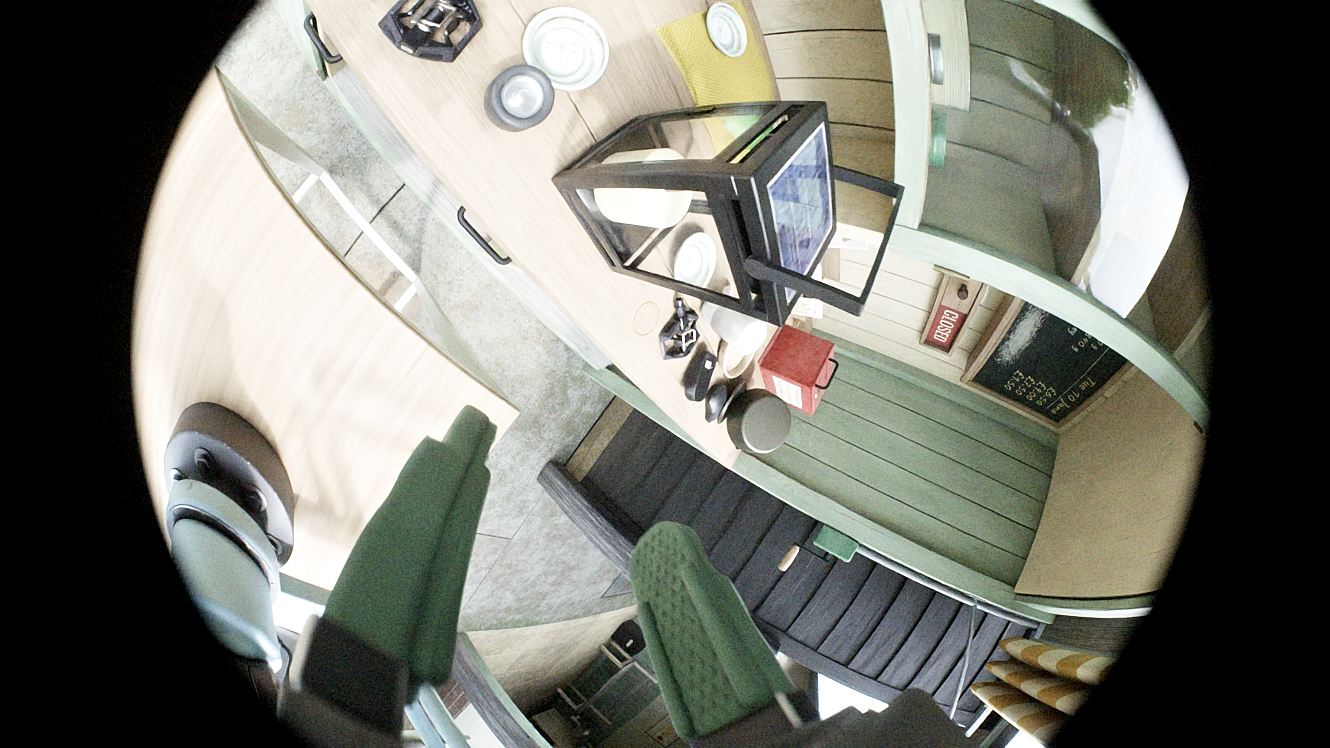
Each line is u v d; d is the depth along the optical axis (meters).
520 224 0.289
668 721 2.466
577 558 2.040
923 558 0.638
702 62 0.357
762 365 0.869
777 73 0.480
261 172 0.069
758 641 0.062
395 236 0.732
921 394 0.920
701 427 0.745
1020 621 0.350
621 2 0.236
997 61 0.184
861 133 0.488
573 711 2.780
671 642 0.069
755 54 0.421
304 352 0.142
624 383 1.375
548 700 2.781
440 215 0.752
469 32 0.156
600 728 2.515
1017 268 0.227
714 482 1.342
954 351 0.753
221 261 0.060
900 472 0.832
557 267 0.340
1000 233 0.287
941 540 0.663
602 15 0.233
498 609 1.565
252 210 0.074
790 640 0.858
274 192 0.086
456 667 0.993
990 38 0.161
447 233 0.864
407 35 0.114
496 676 1.742
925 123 0.200
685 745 2.165
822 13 0.318
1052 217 0.230
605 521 1.267
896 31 0.143
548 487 1.456
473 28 0.155
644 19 0.268
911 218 0.297
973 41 0.189
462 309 0.997
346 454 0.184
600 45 0.239
